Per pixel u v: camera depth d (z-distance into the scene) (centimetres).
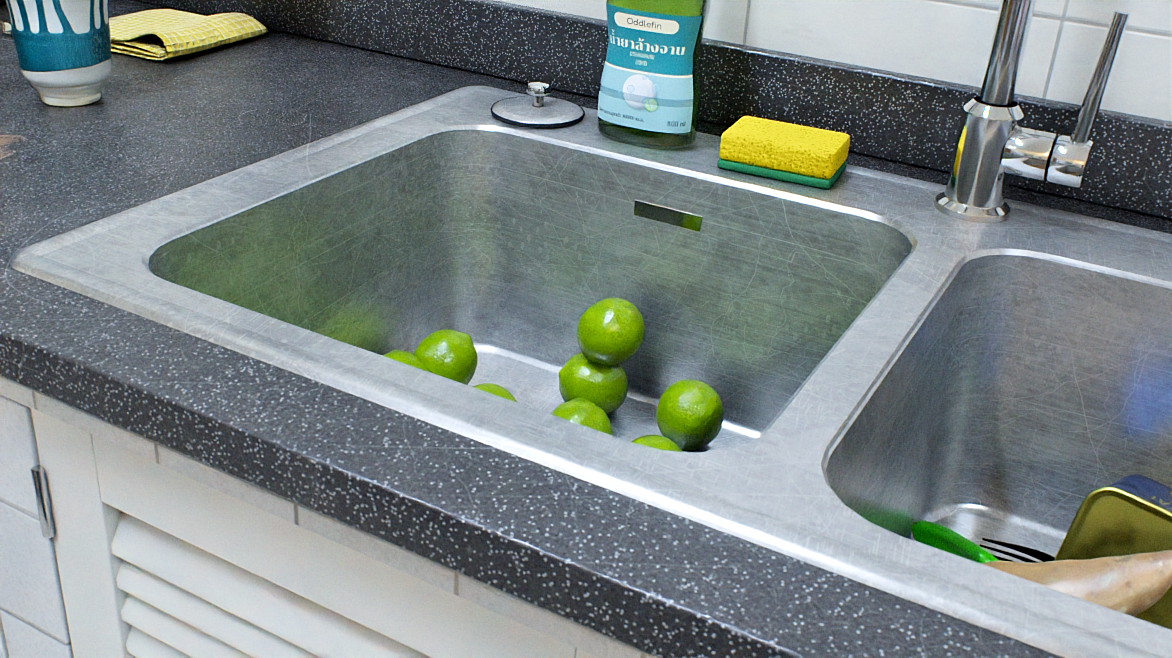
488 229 101.5
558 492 51.7
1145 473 80.8
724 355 94.2
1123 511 70.1
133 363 59.8
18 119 93.5
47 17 92.6
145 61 111.0
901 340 66.6
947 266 76.7
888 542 49.4
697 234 92.0
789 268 89.1
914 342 68.7
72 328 62.8
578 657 53.8
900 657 43.5
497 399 58.2
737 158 90.5
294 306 85.9
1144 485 73.9
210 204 79.1
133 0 133.8
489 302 104.1
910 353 68.3
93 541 71.2
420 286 99.7
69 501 70.9
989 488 86.6
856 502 63.8
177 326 63.4
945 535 80.5
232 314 64.8
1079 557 71.5
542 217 98.7
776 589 46.6
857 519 50.8
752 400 94.3
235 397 57.4
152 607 72.3
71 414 67.3
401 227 95.5
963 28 91.7
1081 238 82.6
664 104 93.0
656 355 97.4
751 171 90.4
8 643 81.8
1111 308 78.5
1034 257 79.8
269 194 81.5
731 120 102.3
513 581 49.4
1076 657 43.9
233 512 63.0
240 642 67.8
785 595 46.3
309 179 84.7
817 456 55.2
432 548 51.2
